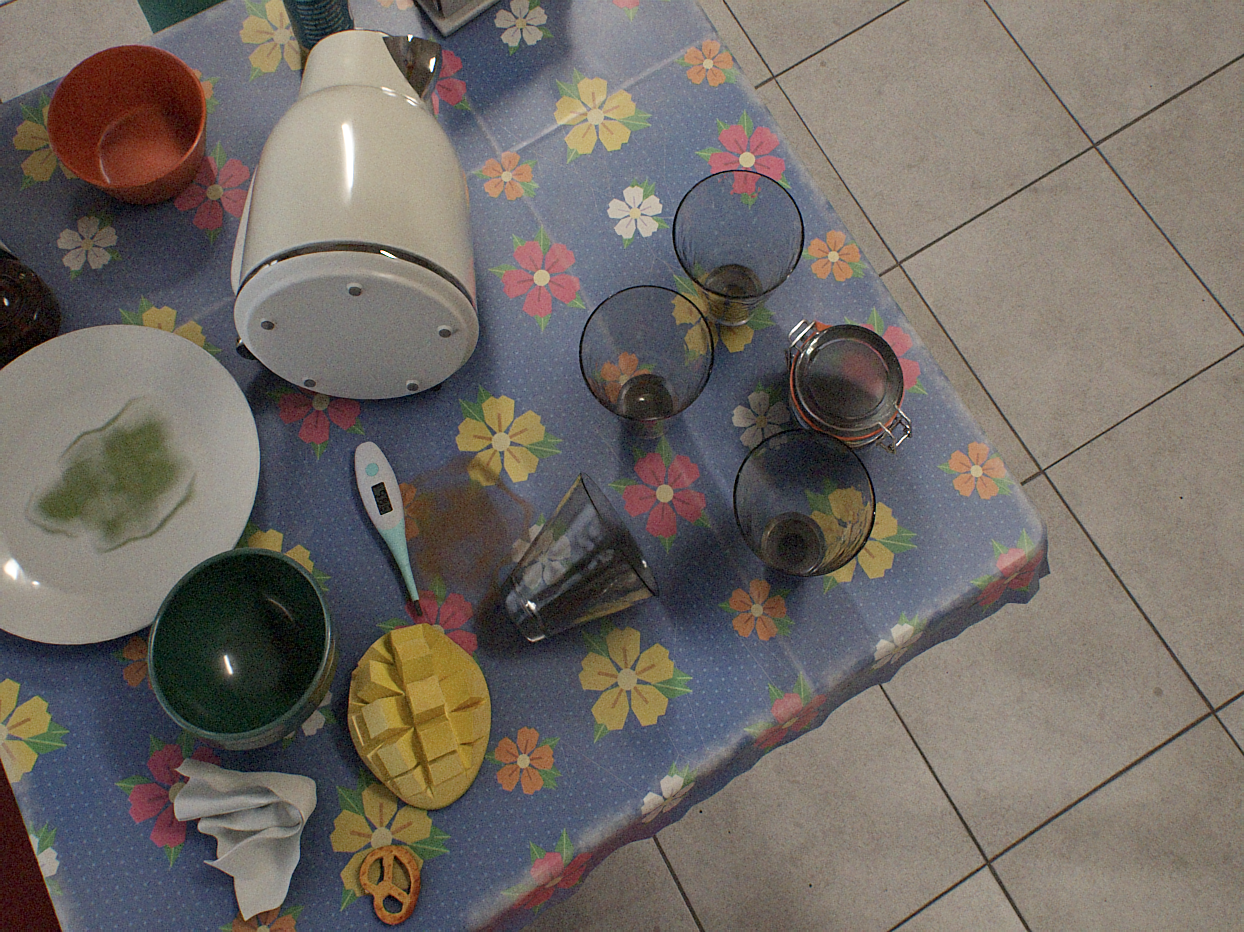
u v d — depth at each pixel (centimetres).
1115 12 209.0
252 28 117.7
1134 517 181.4
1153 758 170.6
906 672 174.5
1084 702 173.0
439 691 93.0
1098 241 195.7
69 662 98.8
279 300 93.4
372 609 99.8
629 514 102.1
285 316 94.9
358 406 105.4
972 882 165.7
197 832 94.6
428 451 104.1
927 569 100.3
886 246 196.3
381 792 95.2
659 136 113.6
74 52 208.8
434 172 97.4
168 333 105.3
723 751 95.9
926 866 166.3
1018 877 165.8
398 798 95.1
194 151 107.7
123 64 111.4
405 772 93.6
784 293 108.4
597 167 112.7
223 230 110.9
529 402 105.4
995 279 193.9
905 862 166.5
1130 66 205.6
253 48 117.0
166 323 108.1
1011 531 101.2
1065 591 178.0
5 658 99.0
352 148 95.0
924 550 100.8
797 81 206.0
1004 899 165.0
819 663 97.9
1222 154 200.1
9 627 97.6
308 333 96.8
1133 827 167.8
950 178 199.7
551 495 102.7
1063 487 182.9
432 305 94.6
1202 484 182.8
